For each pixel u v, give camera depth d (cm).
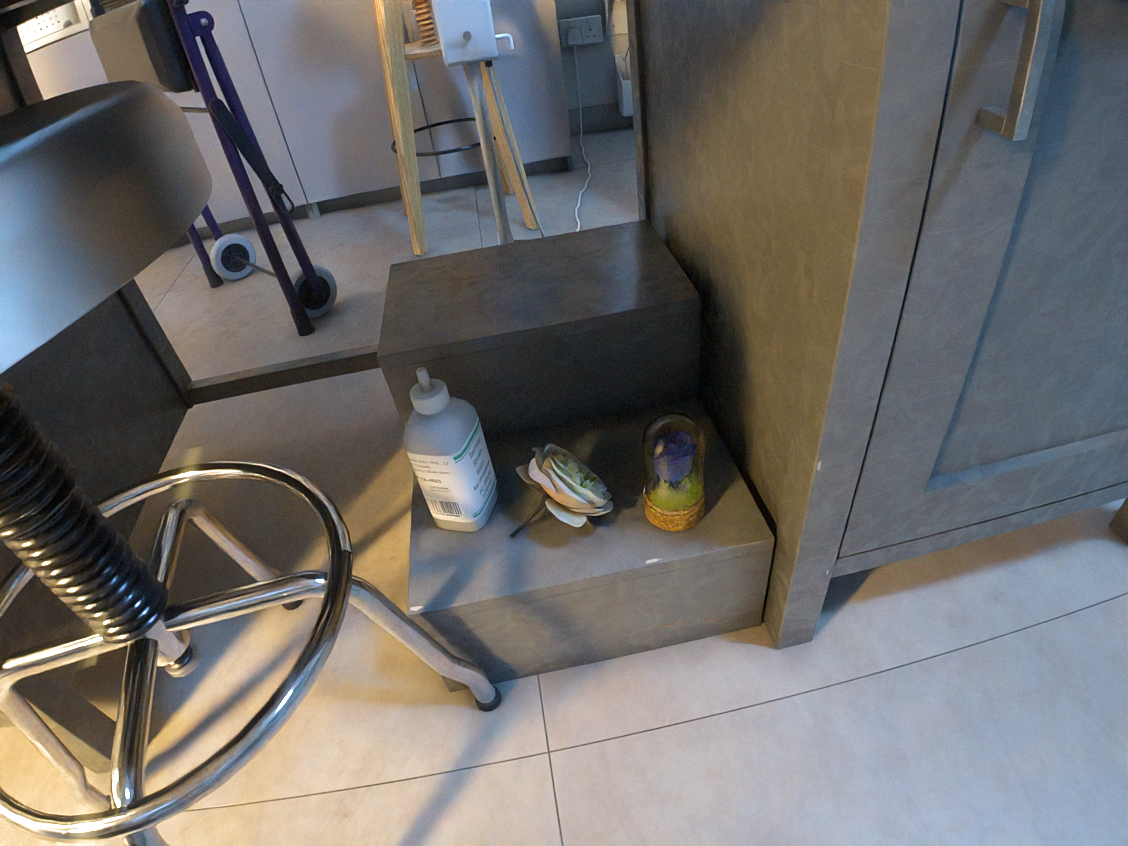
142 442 84.8
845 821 55.7
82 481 70.7
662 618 67.9
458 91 177.5
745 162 53.7
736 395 69.3
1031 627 67.8
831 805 57.0
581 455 74.1
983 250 40.0
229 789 63.4
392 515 92.7
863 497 54.9
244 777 64.4
